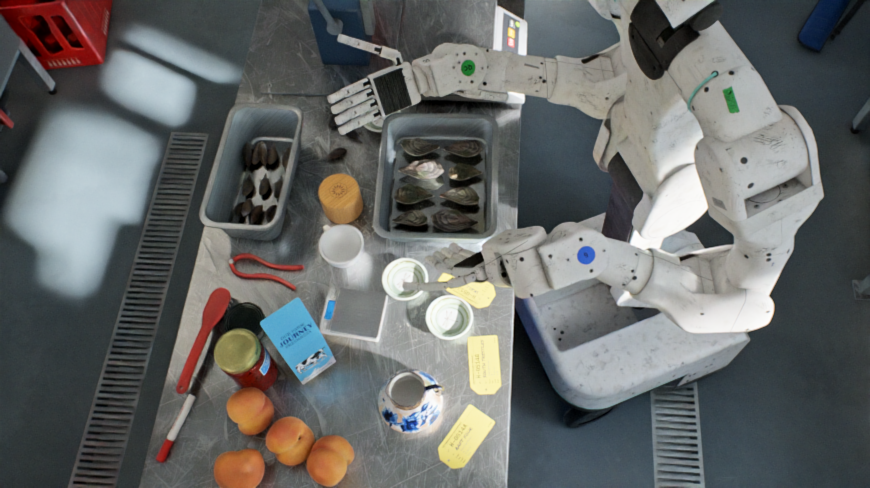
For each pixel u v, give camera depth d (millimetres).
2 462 2340
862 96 2878
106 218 2730
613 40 3040
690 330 1236
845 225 2629
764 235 1083
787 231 1092
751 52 2992
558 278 1165
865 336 2444
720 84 1030
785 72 2941
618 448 2305
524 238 1169
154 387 2436
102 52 3056
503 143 1746
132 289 2599
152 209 2746
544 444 2317
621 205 1611
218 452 1442
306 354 1395
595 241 1161
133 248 2671
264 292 1592
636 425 2335
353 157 1741
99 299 2584
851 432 2306
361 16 1714
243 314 1538
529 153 2804
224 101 2957
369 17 1724
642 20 1121
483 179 1702
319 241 1580
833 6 3031
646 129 1290
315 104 1814
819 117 2840
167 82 3009
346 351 1527
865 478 2243
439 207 1672
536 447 2314
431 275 1599
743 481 2250
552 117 2876
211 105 2950
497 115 1783
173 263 2640
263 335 1542
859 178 2714
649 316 2268
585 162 2779
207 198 1585
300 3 1954
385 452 1433
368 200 1687
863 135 2797
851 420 2322
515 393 2392
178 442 1453
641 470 2273
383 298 1557
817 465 2265
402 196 1655
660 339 2064
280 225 1633
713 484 2249
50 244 2688
